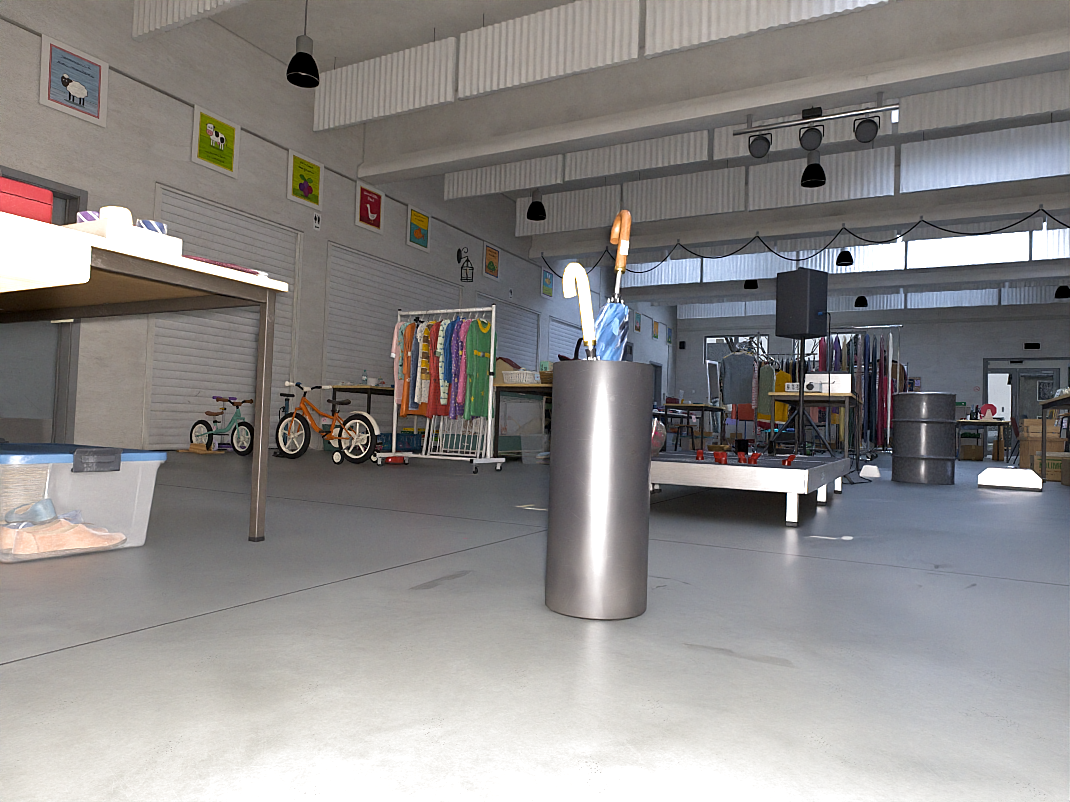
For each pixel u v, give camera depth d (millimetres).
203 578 1519
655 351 18838
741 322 19605
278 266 7704
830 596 1559
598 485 1304
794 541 2348
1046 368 18607
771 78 6482
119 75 6104
